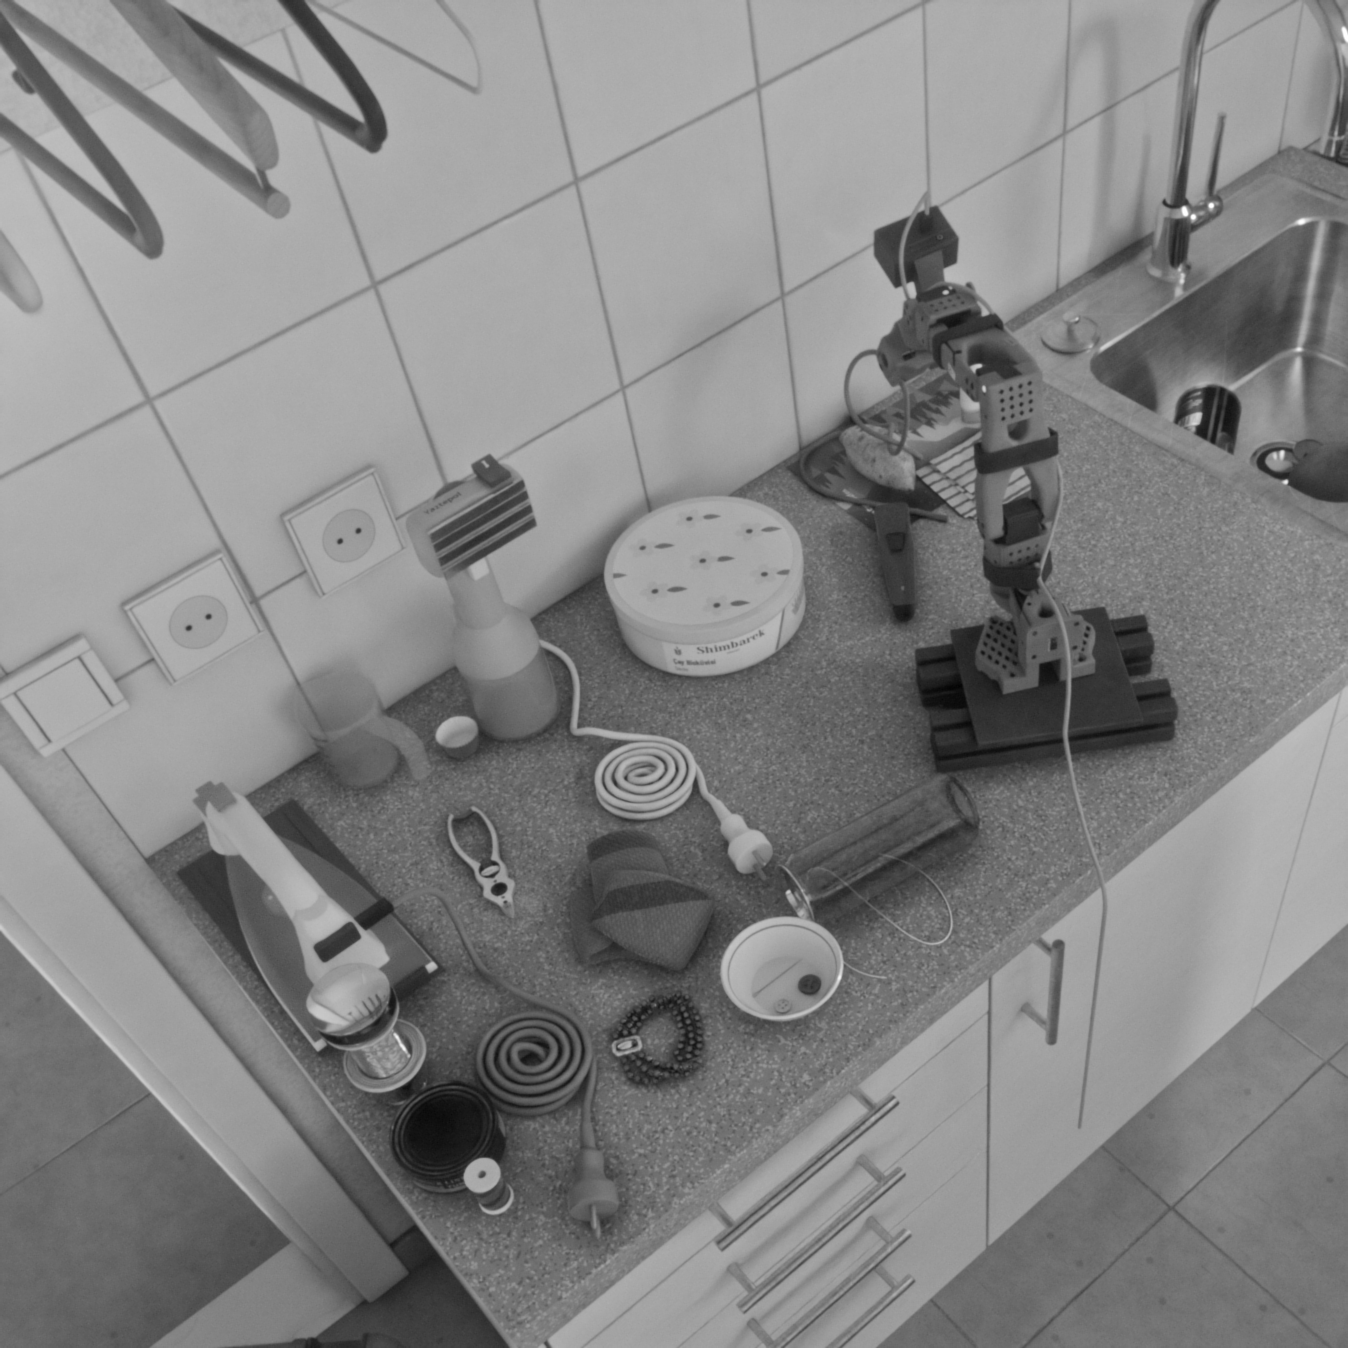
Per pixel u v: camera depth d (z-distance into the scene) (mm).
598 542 1524
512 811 1374
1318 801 1695
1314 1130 2091
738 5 1265
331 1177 1840
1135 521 1523
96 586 1193
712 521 1484
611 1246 1114
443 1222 1139
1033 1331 1963
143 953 1432
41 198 1005
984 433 1233
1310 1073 2143
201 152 666
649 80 1251
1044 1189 1890
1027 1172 1800
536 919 1299
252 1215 2169
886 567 1484
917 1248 1695
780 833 1329
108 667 1243
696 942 1253
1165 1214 2041
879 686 1422
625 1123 1174
